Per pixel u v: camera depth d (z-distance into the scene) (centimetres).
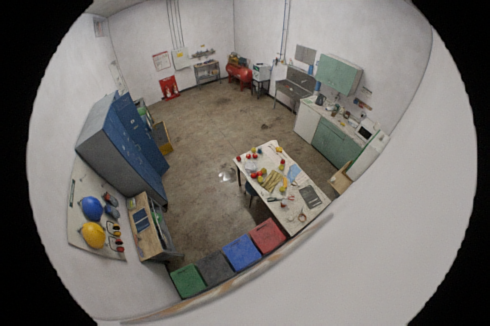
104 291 44.1
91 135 91.9
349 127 241.6
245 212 237.7
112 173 132.2
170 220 221.7
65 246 32.6
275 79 402.7
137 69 340.0
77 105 93.2
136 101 296.5
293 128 354.6
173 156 307.1
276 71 381.8
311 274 18.0
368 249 11.6
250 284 42.0
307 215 161.8
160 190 221.1
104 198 110.6
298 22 235.5
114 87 240.2
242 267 137.9
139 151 194.2
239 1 314.3
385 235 10.8
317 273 16.8
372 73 179.8
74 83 81.3
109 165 124.0
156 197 207.1
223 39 433.7
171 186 261.9
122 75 318.1
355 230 20.9
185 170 285.4
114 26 187.3
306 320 7.4
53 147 48.3
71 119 80.6
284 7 231.8
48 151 40.5
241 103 437.2
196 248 197.5
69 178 66.3
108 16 141.8
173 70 421.2
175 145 327.6
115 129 127.4
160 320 30.4
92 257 56.5
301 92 342.2
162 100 468.8
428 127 17.1
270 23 294.3
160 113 414.8
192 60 434.6
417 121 31.8
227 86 515.5
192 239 205.8
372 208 22.4
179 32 335.4
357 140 220.6
